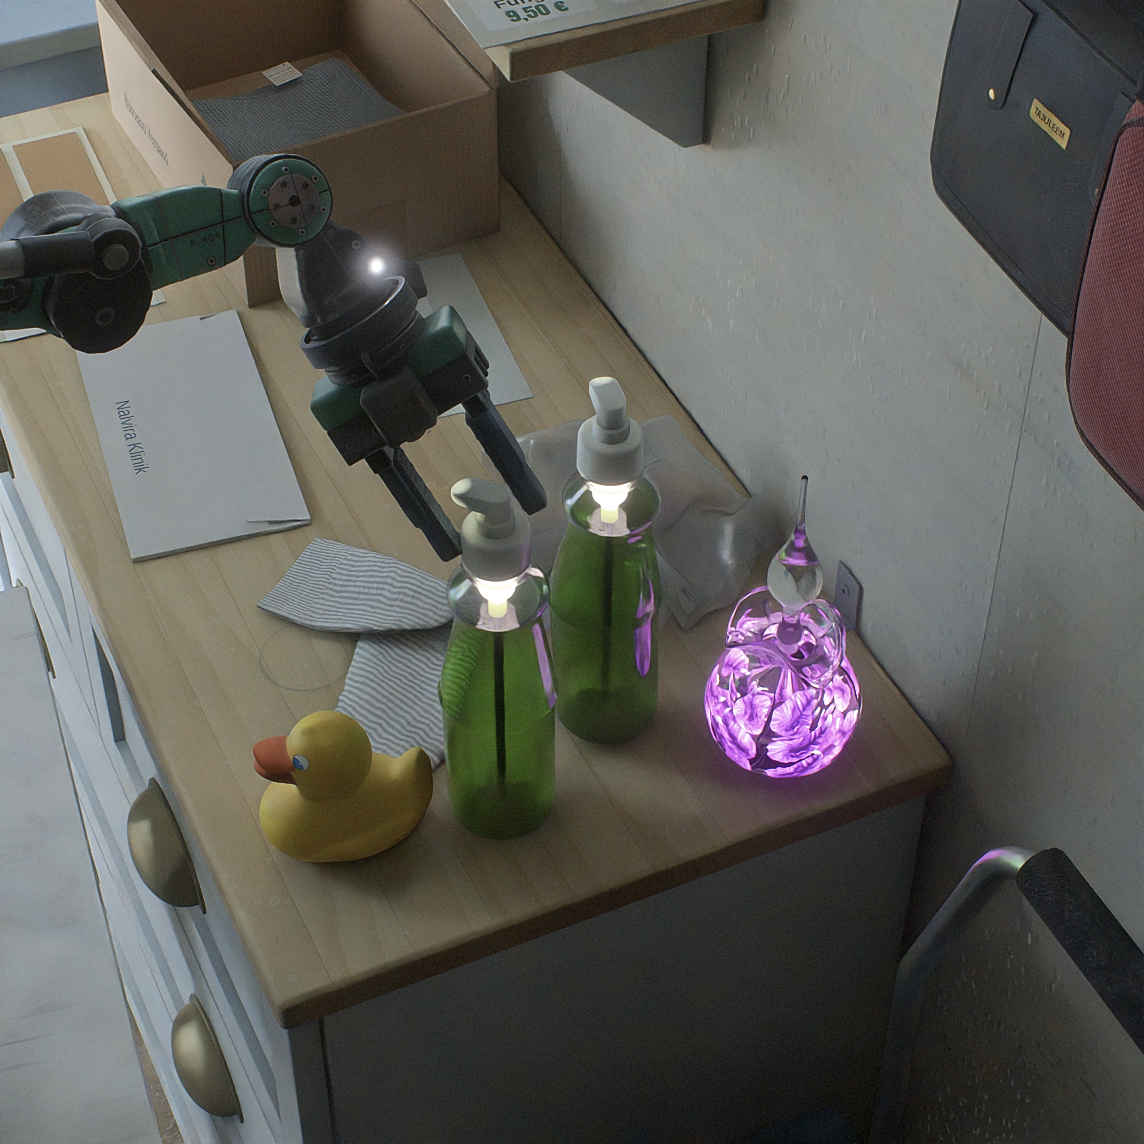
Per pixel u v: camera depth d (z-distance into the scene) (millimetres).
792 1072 1470
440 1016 1265
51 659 1878
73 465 1486
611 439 1180
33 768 1281
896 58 1147
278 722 1331
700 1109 1450
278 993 1198
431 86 1681
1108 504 1088
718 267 1418
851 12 1174
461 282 1621
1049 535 1147
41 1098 1131
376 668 1350
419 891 1245
